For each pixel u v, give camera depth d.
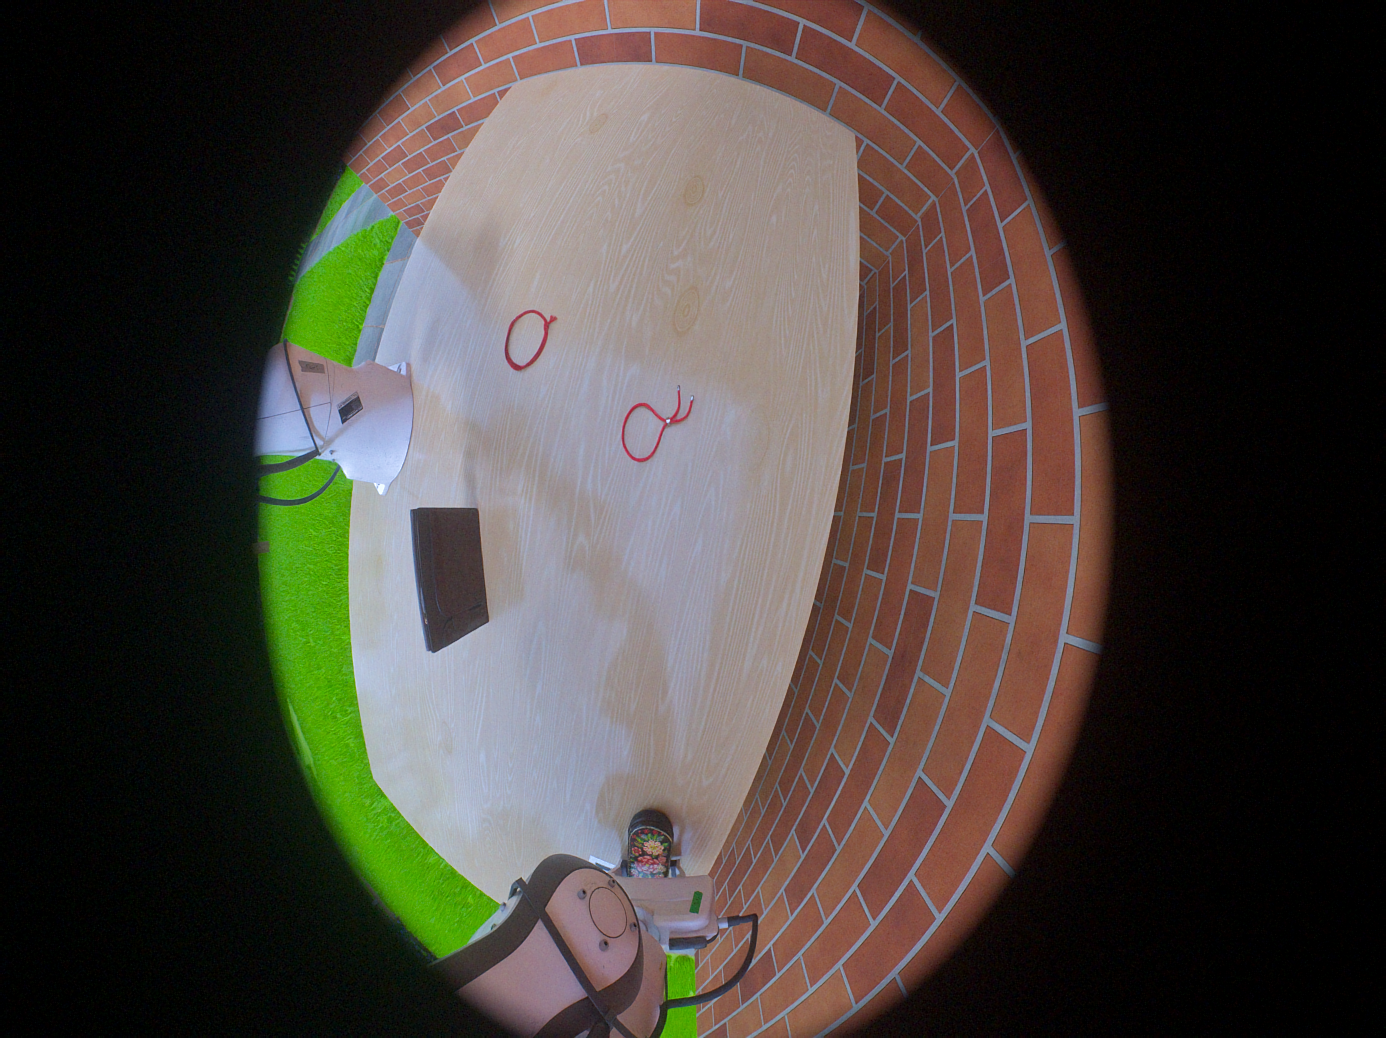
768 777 0.671
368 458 0.217
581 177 0.279
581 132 0.279
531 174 0.279
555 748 0.279
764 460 0.279
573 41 0.253
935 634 0.302
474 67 0.234
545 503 0.279
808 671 0.667
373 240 0.955
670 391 0.279
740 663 0.279
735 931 0.442
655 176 0.279
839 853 0.312
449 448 0.279
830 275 0.279
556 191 0.279
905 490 0.450
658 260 0.279
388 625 0.279
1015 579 0.175
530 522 0.279
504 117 0.279
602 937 0.077
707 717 0.279
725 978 0.349
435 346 0.279
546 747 0.279
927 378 0.405
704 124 0.279
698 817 0.279
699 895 0.199
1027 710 0.114
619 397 0.279
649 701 0.279
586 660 0.279
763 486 0.279
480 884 0.279
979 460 0.264
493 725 0.279
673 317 0.279
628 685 0.279
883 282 0.583
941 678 0.265
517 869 0.279
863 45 0.156
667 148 0.279
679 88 0.279
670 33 0.249
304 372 0.094
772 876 0.447
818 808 0.425
